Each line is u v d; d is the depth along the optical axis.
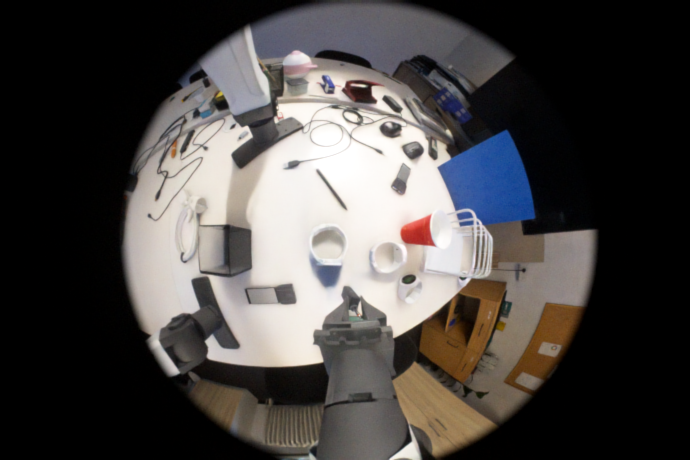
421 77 0.485
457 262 0.368
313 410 0.421
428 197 0.351
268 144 0.188
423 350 1.073
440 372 0.845
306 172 0.230
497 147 0.156
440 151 0.441
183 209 0.094
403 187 0.296
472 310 0.863
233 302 0.149
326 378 0.176
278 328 0.180
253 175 0.186
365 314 0.127
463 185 0.333
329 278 0.232
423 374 0.753
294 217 0.218
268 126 0.147
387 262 0.279
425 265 0.300
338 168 0.255
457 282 0.397
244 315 0.155
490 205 0.264
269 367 0.150
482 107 0.293
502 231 0.623
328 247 0.237
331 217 0.243
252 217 0.186
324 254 0.233
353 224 0.258
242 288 0.164
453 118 0.488
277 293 0.183
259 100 0.068
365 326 0.098
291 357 0.175
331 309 0.227
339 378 0.050
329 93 0.231
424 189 0.348
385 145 0.311
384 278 0.273
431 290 0.331
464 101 0.436
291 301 0.189
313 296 0.218
